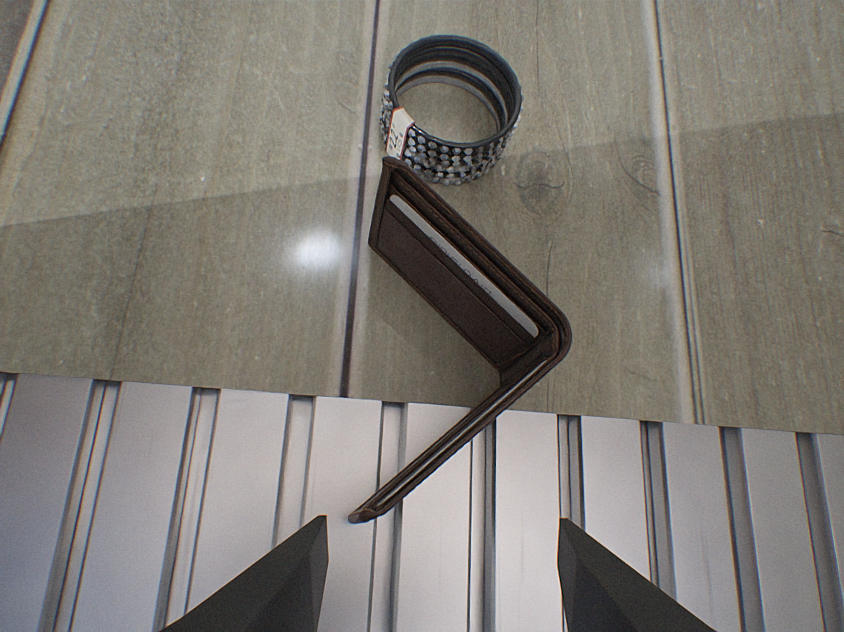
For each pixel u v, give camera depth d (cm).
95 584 21.9
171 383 24.4
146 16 29.6
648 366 27.9
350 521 22.1
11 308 24.4
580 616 10.2
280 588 9.2
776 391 28.5
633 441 26.7
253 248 26.7
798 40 36.1
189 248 26.3
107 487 22.9
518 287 21.2
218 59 29.5
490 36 32.5
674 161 31.8
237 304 25.8
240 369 25.0
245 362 25.1
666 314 28.9
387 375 25.9
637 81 33.1
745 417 27.8
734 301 29.7
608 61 33.3
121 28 29.2
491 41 32.4
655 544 26.7
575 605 10.4
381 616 24.1
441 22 32.3
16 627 21.1
